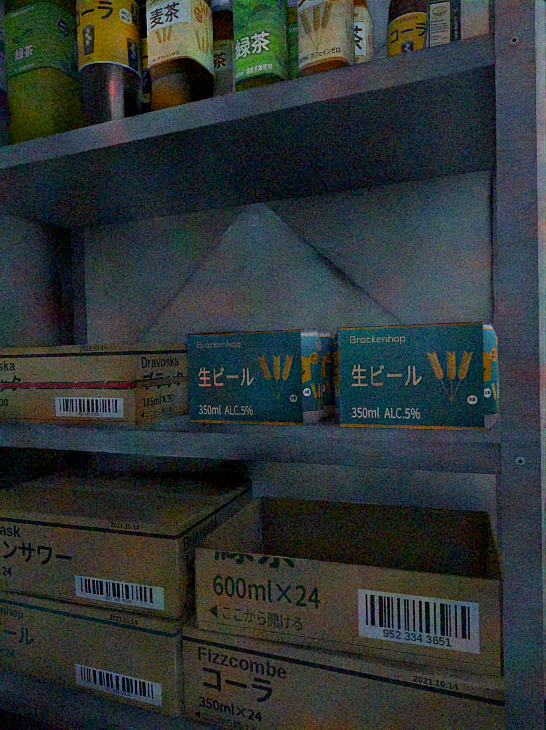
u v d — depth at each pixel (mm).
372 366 640
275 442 613
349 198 914
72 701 763
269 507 930
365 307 911
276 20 645
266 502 932
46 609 799
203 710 702
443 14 584
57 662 793
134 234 1084
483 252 838
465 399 602
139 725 710
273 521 929
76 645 778
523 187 503
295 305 959
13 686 802
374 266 903
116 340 1111
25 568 808
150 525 731
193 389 735
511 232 508
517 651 521
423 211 869
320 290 940
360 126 646
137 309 1088
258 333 695
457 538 829
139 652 737
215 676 692
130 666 743
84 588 771
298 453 603
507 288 512
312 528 906
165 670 722
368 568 622
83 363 751
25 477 1049
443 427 612
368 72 557
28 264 1064
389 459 564
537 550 511
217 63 795
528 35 497
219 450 641
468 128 661
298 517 914
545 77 796
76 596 777
